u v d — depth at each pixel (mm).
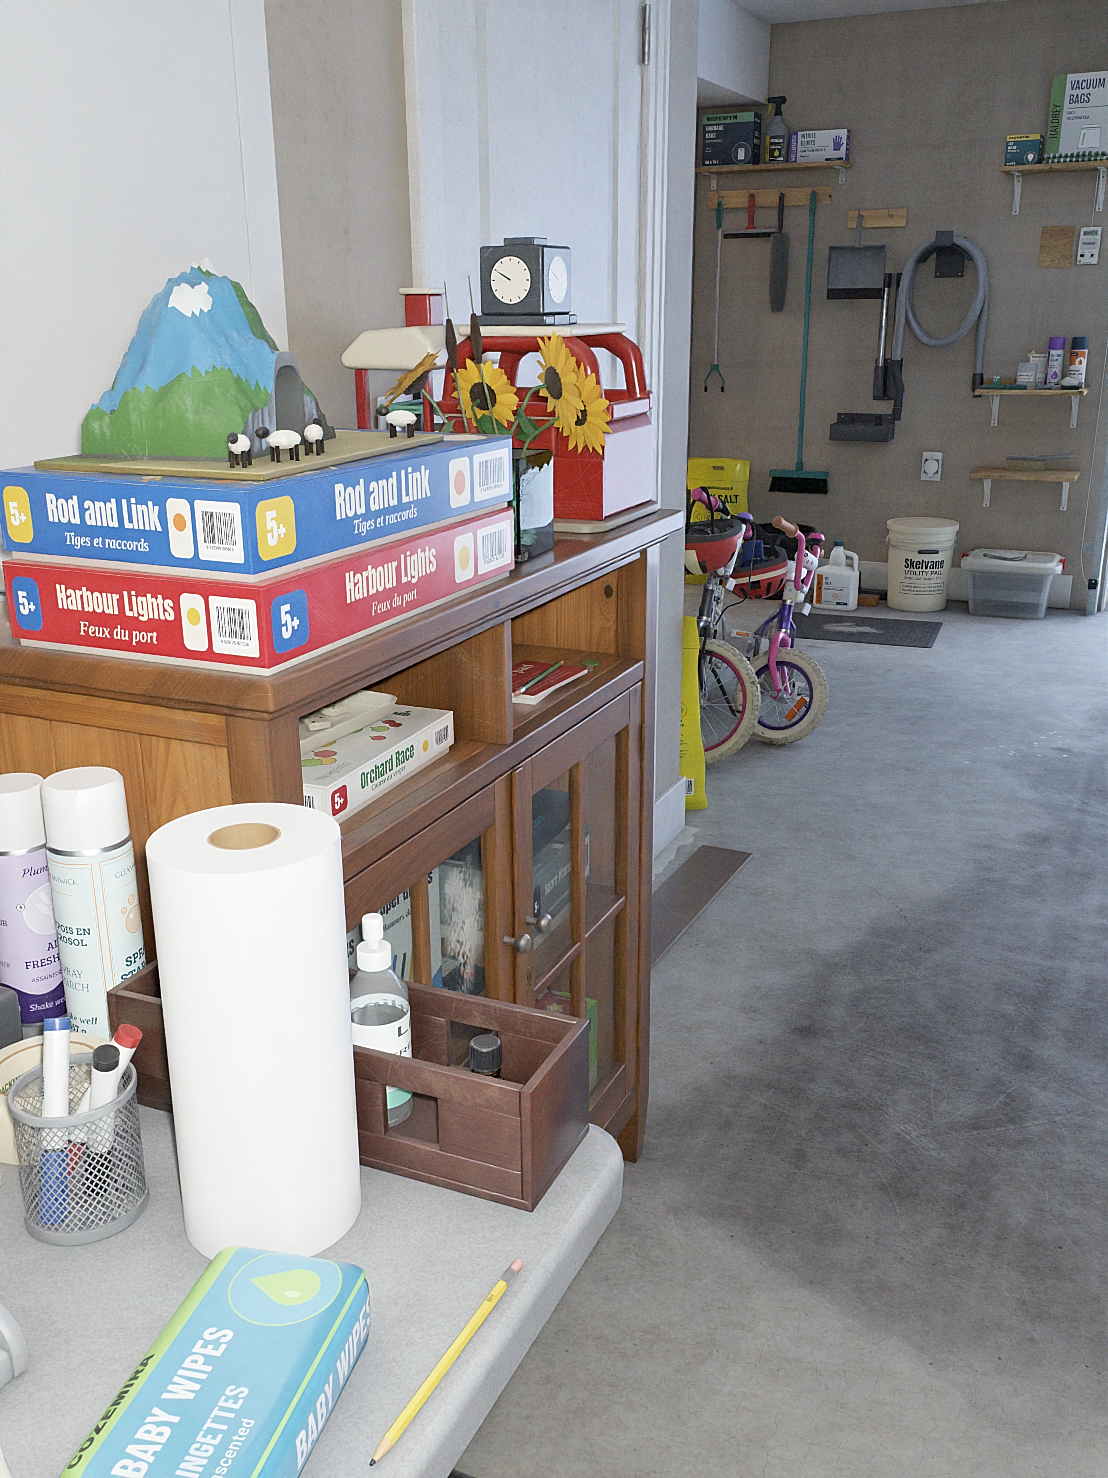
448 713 1539
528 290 1752
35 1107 950
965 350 5913
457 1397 790
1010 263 5744
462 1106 939
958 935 2998
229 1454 684
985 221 5739
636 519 1850
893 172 5834
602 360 2761
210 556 1088
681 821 3564
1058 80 5445
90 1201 910
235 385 1177
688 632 3427
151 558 1115
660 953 2907
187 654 1123
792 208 6046
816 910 3122
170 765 1207
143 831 1244
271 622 1088
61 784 1084
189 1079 861
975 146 5677
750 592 4226
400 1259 898
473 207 2208
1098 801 3774
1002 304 5801
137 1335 837
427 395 1538
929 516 6175
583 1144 1016
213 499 1071
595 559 1659
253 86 1652
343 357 1848
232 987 828
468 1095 934
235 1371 735
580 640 2002
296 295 1808
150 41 1490
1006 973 2831
